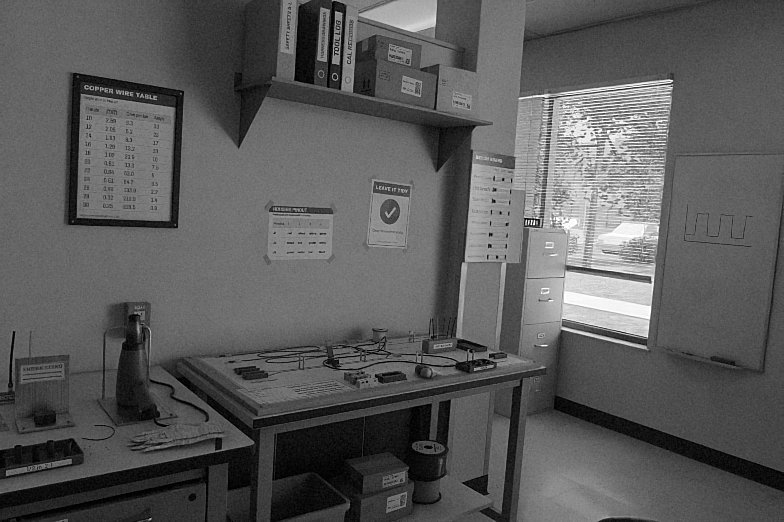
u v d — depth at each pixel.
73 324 1.826
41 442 1.322
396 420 2.681
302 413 1.640
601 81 4.103
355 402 1.748
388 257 2.559
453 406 2.770
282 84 1.896
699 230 3.565
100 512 1.243
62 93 1.741
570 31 4.289
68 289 1.807
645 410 3.842
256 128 2.129
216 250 2.086
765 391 3.281
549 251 4.155
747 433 3.352
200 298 2.068
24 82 1.678
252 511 1.649
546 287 4.177
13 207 1.695
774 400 3.244
